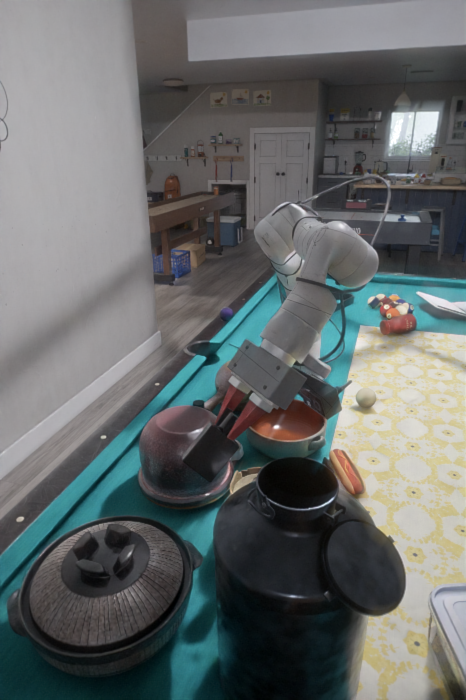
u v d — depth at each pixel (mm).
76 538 774
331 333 1896
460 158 8110
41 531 885
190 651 715
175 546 784
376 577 502
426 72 6787
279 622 514
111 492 1043
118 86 2811
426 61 5844
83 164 2587
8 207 2121
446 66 6248
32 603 689
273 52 3698
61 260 2506
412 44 3409
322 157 8615
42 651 639
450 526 941
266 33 3663
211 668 691
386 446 1190
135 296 3291
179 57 5425
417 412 1337
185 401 1408
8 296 2182
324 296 680
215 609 779
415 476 1082
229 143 8089
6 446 2280
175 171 8654
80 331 2736
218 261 6335
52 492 985
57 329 2540
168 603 690
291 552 521
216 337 1760
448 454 1157
